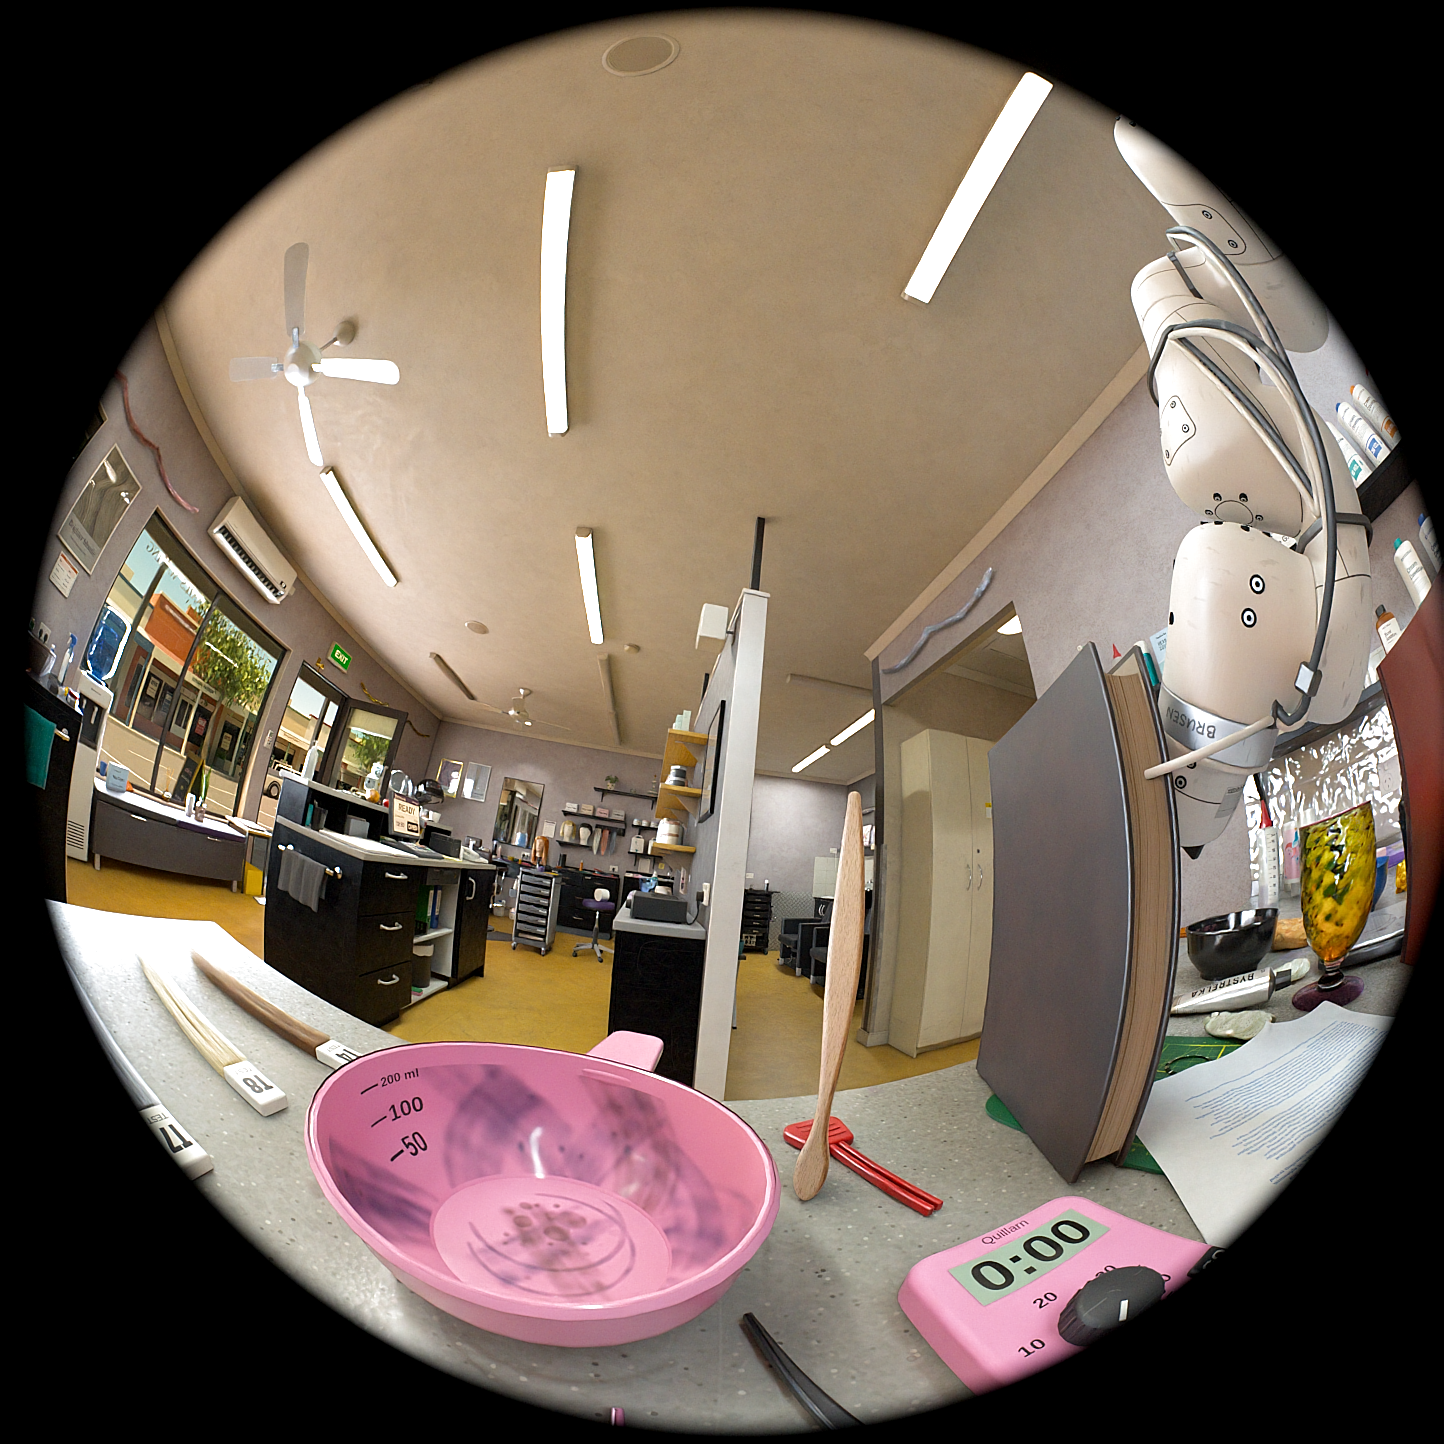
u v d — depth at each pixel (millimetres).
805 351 1090
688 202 549
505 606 2746
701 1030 1075
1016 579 1565
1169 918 91
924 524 1805
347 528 1787
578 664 3568
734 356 1135
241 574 1397
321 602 2474
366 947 1017
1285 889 288
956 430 1281
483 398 1211
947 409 1202
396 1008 1130
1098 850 126
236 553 1195
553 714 4861
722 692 1830
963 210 411
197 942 72
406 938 1330
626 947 1169
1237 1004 99
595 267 756
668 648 3208
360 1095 51
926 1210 68
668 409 1368
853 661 3137
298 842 992
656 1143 100
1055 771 172
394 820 1605
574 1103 110
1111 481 974
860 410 1298
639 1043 155
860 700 3765
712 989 1134
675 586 2490
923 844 2215
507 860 4728
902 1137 130
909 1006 1895
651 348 1101
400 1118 61
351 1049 100
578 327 983
